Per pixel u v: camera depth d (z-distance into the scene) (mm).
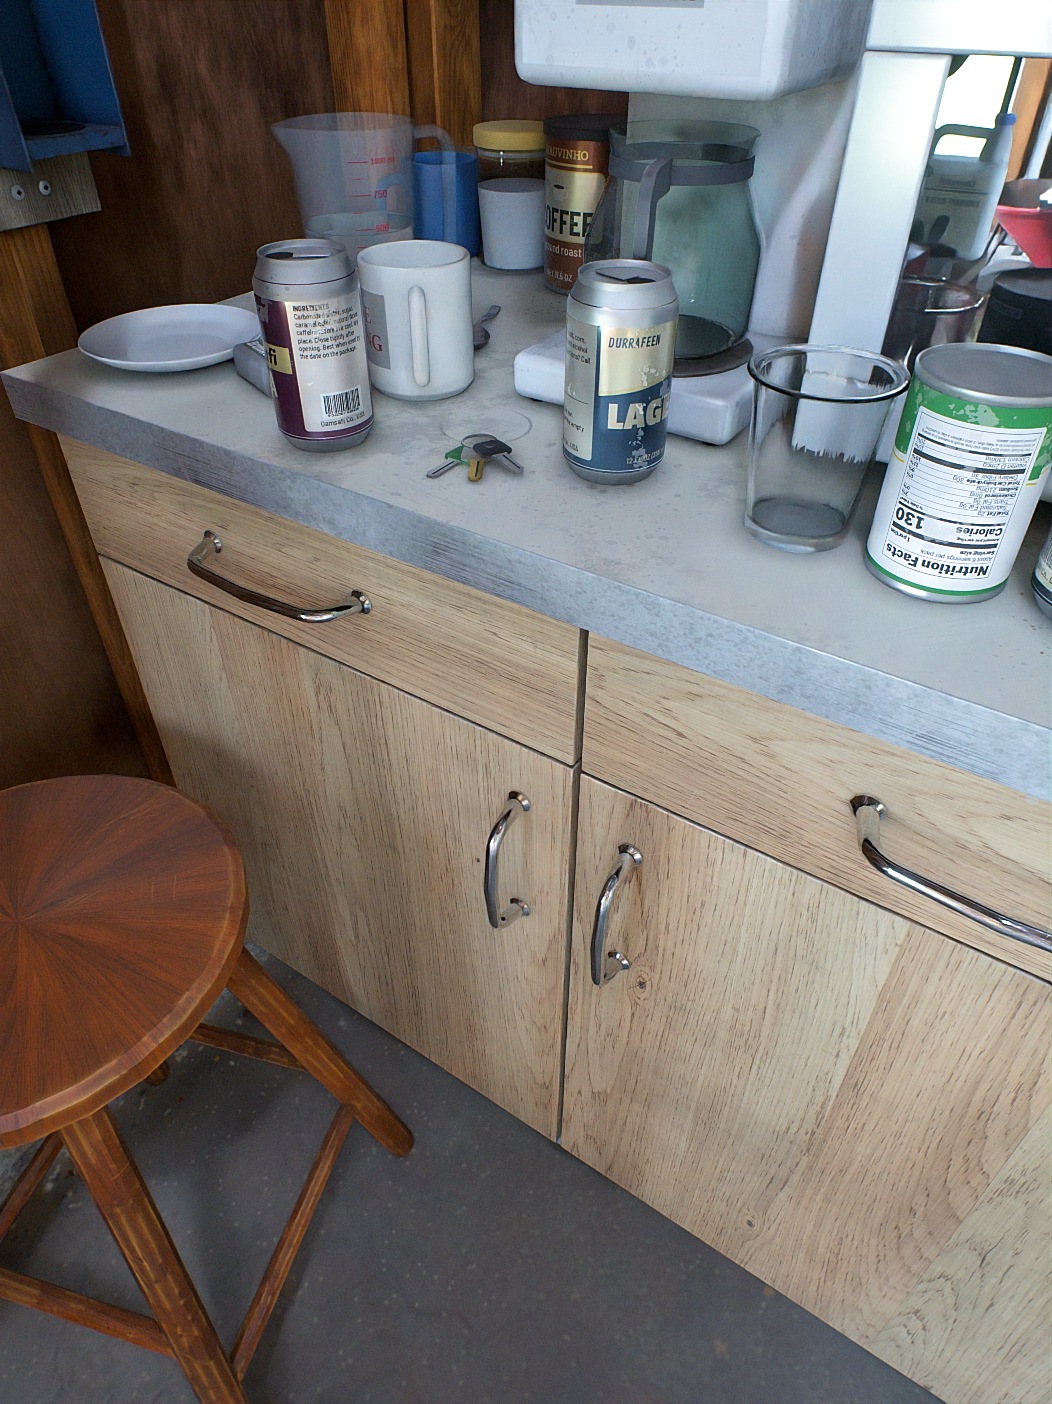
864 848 487
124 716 1148
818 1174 741
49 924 660
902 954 559
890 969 571
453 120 1082
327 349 573
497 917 731
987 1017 547
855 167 499
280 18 988
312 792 883
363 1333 993
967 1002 550
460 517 551
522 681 622
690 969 690
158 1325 781
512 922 760
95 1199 661
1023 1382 734
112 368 748
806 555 516
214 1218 1084
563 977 803
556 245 885
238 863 709
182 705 942
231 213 1022
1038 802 452
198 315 810
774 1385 957
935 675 431
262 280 554
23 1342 987
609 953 735
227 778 975
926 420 438
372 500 569
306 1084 1212
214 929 657
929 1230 696
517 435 644
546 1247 1059
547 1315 1006
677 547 523
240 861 712
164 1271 706
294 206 1089
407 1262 1047
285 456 618
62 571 1004
